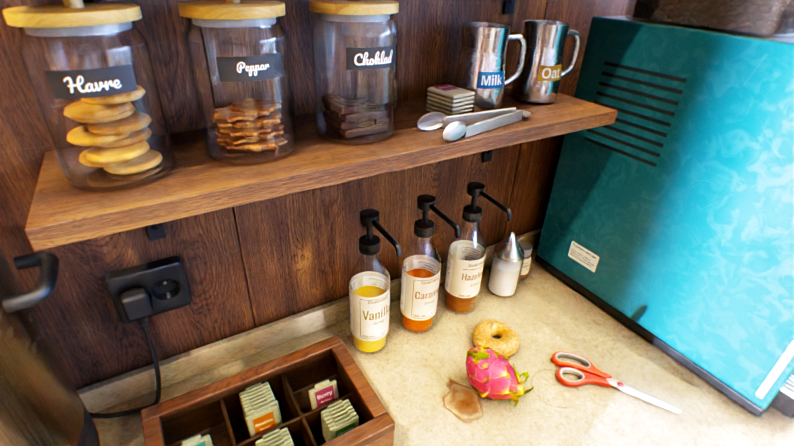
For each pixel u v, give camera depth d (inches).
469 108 25.80
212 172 18.31
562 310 36.35
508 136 23.96
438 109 25.70
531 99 28.68
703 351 29.40
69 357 25.03
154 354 26.21
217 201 17.09
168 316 27.16
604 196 33.29
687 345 30.30
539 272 40.83
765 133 23.48
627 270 33.08
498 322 33.57
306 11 23.07
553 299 37.54
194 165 18.89
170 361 28.18
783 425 27.30
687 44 25.76
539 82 28.05
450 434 26.43
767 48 22.49
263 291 30.06
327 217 29.98
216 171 18.41
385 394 28.80
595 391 29.38
